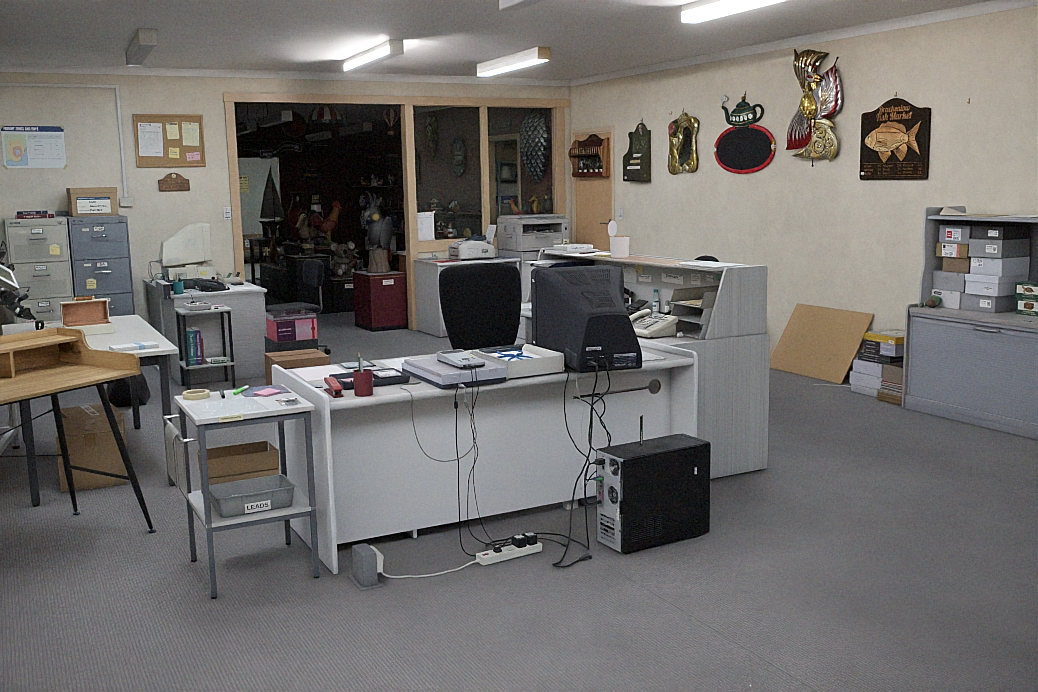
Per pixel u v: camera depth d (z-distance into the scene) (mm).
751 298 5172
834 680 3117
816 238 8001
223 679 3202
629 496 4151
